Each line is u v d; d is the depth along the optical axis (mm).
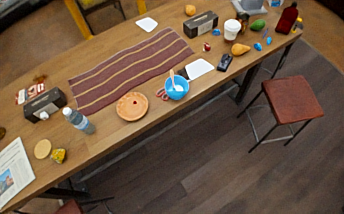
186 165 1648
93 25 2733
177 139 1770
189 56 1042
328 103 1826
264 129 1752
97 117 896
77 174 1661
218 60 1013
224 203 1476
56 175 771
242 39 1079
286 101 1154
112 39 1163
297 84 1203
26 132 886
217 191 1525
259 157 1630
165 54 1060
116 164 1697
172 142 1760
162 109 891
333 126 1700
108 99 938
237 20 1043
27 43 2712
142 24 1208
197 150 1705
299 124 1745
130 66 1036
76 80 1017
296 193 1454
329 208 1356
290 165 1570
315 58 2129
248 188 1515
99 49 1128
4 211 708
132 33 1175
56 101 887
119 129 857
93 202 1188
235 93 1953
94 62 1077
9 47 2736
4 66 2514
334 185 1441
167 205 1502
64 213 926
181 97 877
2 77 2400
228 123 1810
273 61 2142
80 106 931
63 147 833
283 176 1532
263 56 1020
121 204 1527
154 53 1071
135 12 2797
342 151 1573
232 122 1812
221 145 1711
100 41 1164
